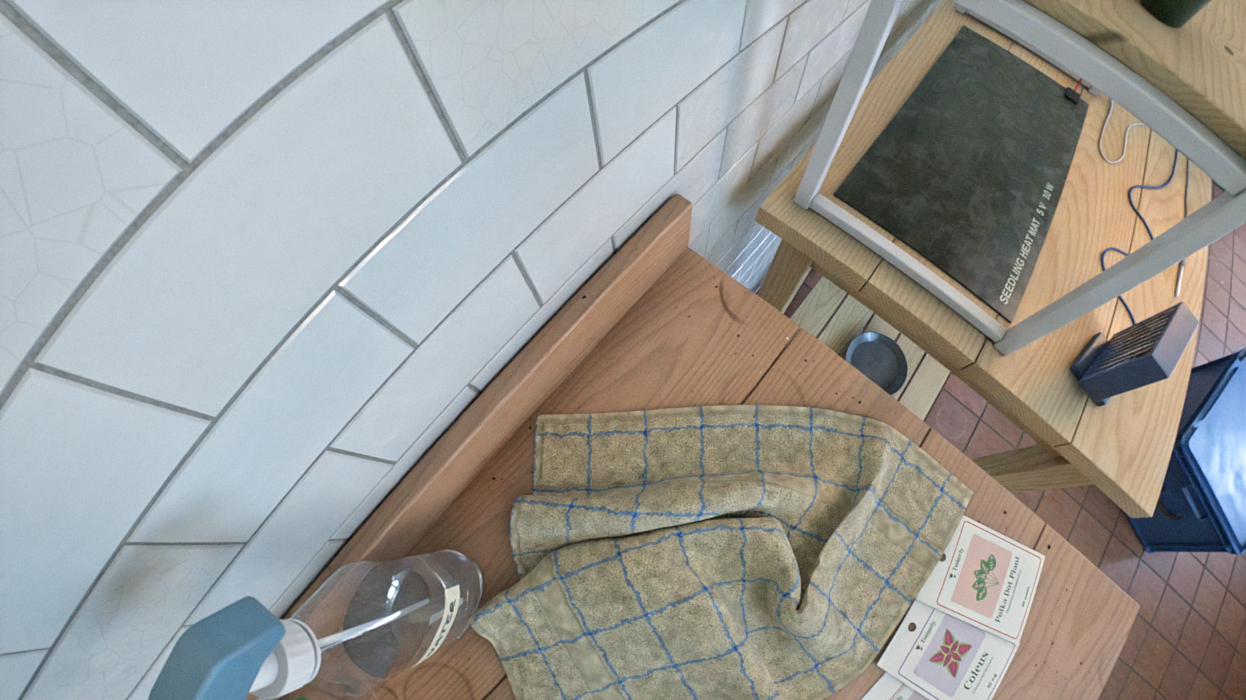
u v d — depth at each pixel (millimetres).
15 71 53
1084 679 279
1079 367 383
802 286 1403
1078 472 425
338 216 152
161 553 159
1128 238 444
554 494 367
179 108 88
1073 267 434
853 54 296
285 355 168
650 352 408
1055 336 408
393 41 125
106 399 110
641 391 396
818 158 404
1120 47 175
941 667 298
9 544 93
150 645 176
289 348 168
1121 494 353
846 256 452
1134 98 179
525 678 316
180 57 81
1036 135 500
